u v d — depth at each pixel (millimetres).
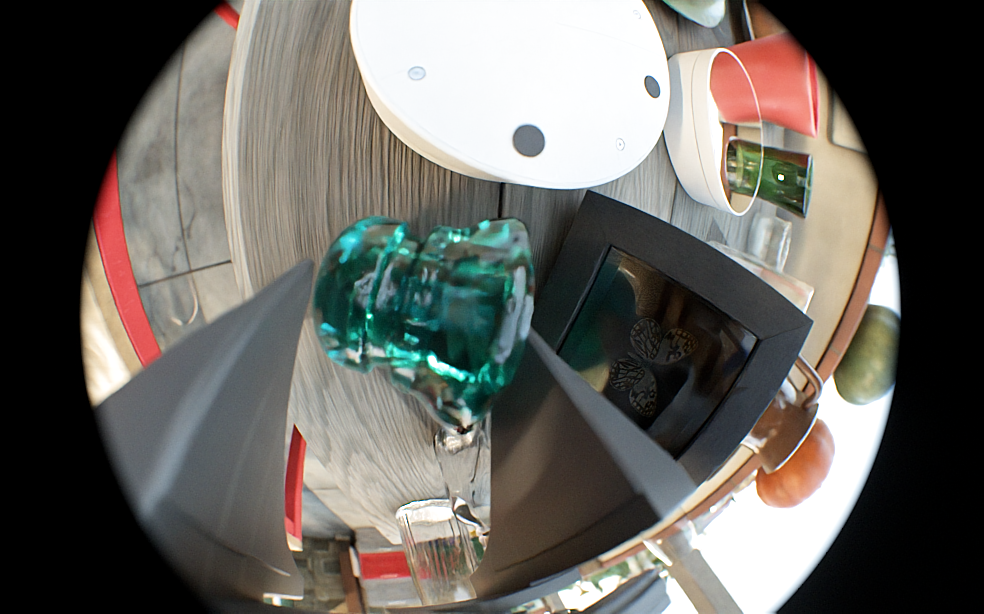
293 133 73
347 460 173
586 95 69
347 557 1520
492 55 55
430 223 117
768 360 62
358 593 1216
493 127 68
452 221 120
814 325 219
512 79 61
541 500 57
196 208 439
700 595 312
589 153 82
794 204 226
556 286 132
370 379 145
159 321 480
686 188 151
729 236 214
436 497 242
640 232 102
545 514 54
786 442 141
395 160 98
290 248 97
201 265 531
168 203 356
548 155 78
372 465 184
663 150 135
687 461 84
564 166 82
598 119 75
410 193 107
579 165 83
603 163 85
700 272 85
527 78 62
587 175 86
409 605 1324
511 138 72
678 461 87
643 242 101
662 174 144
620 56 62
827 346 188
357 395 147
